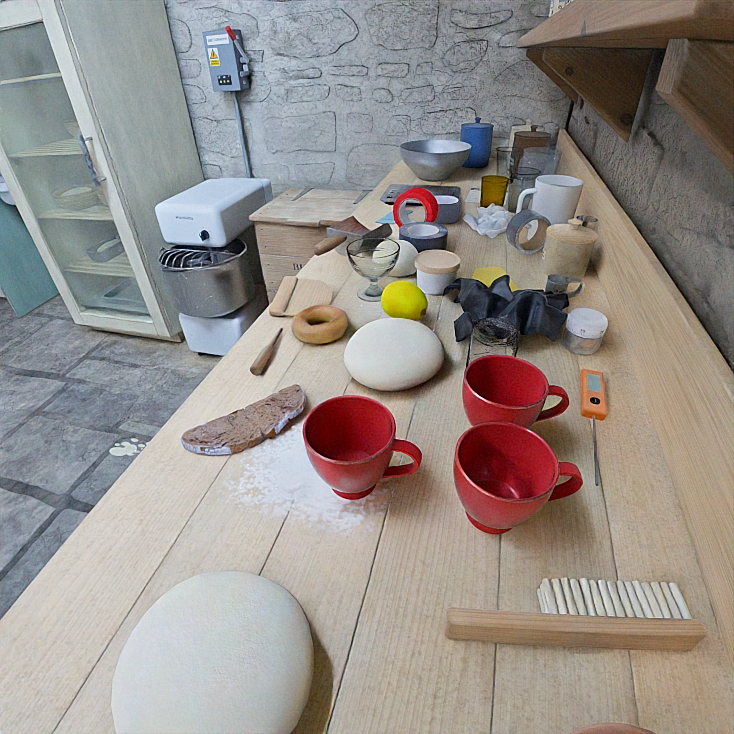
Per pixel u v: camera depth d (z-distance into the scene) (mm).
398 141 1909
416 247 984
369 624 371
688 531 423
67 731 307
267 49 1809
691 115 187
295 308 809
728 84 174
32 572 1292
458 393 614
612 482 480
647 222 757
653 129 768
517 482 454
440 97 1751
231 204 1787
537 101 1661
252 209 1956
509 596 385
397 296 728
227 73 1823
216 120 2068
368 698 326
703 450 420
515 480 456
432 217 1072
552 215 981
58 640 363
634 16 140
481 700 321
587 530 434
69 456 1691
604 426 550
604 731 274
